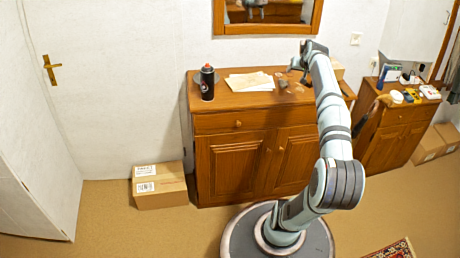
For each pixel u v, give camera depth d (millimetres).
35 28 1136
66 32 1198
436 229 1523
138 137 1736
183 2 1249
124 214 1765
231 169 1560
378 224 1664
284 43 1478
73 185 1747
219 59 1490
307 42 1040
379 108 1550
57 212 1407
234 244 1202
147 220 1743
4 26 944
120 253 1533
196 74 1407
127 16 1219
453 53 1511
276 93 1337
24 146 1145
